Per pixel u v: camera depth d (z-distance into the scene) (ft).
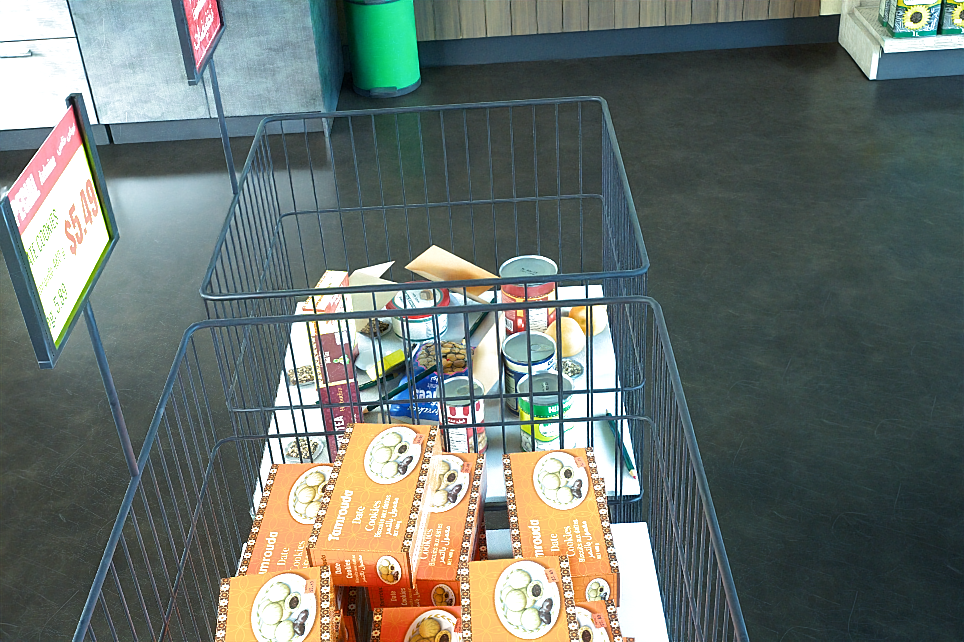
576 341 6.481
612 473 5.746
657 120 12.584
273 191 11.716
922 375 8.511
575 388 6.349
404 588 4.461
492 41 14.194
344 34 14.142
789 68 13.584
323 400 5.658
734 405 8.353
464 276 6.949
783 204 10.824
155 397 8.875
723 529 7.311
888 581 6.864
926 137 11.824
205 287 5.069
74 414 8.757
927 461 7.724
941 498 7.422
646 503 7.554
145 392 8.938
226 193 11.744
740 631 3.279
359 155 12.307
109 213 3.854
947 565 6.941
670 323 9.284
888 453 7.816
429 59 14.310
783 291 9.575
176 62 12.210
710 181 11.305
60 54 12.151
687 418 4.093
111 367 9.254
